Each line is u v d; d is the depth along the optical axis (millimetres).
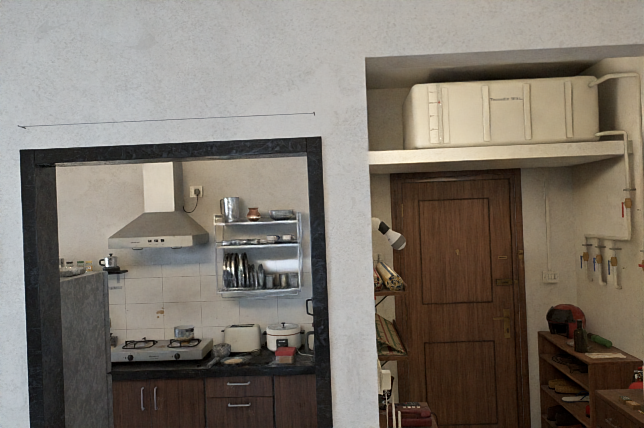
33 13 1792
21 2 1793
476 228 4173
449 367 4178
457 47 1745
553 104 3367
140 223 3904
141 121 1743
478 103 3384
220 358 3838
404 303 4183
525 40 1737
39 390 1780
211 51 1770
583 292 4021
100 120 1783
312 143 1750
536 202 4149
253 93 1765
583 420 3364
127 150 1772
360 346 1750
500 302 4165
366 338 1750
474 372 4171
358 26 1753
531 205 4150
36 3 1791
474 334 4172
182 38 1774
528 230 4151
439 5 1747
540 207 4148
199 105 1771
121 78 1781
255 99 1765
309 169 1750
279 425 3637
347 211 1753
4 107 1795
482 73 3839
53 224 1886
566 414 3869
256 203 4226
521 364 4152
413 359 4188
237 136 1767
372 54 1754
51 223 1873
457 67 3649
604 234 3664
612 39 1727
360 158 1752
